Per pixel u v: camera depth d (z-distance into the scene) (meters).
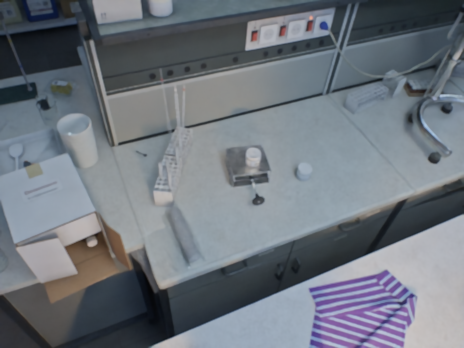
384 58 2.183
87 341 2.013
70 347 1.982
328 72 2.073
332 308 1.406
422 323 1.401
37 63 3.696
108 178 1.704
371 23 1.941
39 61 3.718
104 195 1.644
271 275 1.865
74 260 1.439
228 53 1.714
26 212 1.265
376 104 2.161
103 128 1.903
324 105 2.127
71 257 1.446
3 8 3.686
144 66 1.589
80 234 1.316
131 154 1.804
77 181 1.360
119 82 1.595
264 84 1.944
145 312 2.109
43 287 1.551
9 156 1.745
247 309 1.394
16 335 2.113
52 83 2.024
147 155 1.807
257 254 1.621
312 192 1.726
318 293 1.445
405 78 2.137
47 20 3.917
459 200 2.136
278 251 1.690
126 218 1.577
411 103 2.187
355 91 2.226
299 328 1.362
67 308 1.745
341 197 1.718
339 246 1.963
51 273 1.352
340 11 1.804
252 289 1.896
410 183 1.794
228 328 1.347
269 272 1.825
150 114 1.784
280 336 1.340
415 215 2.072
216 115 1.963
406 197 1.770
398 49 2.177
